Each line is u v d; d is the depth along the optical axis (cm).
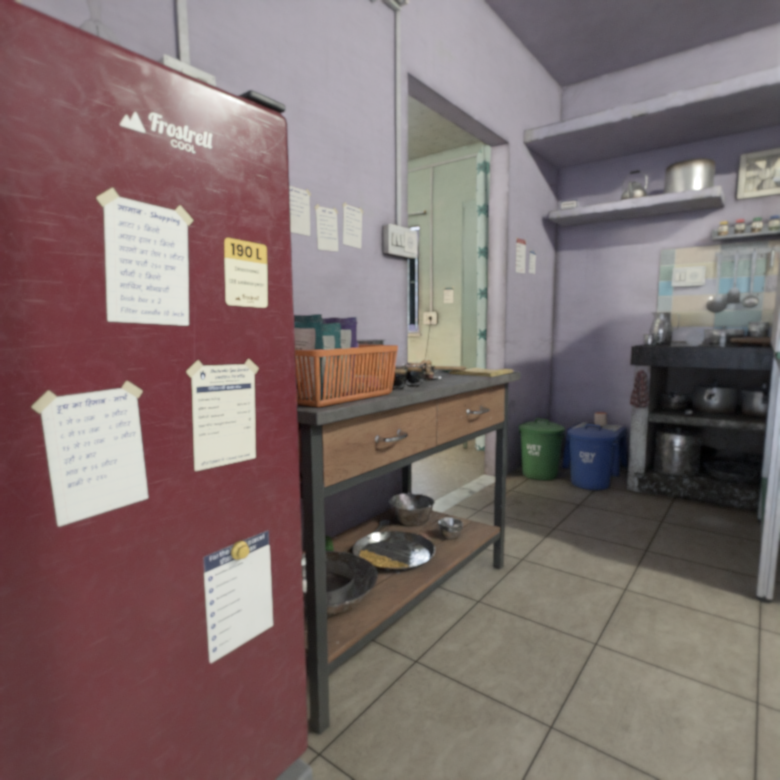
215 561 74.3
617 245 341.1
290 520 85.8
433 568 164.9
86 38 55.5
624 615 167.8
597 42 295.7
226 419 73.9
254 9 148.8
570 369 370.0
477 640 155.2
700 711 126.0
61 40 53.7
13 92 50.7
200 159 67.5
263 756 85.0
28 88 51.7
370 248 199.7
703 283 309.6
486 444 323.9
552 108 341.8
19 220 51.9
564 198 358.7
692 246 314.8
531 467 315.0
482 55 259.4
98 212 57.9
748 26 280.9
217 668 76.1
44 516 55.9
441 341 503.3
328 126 176.4
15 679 54.8
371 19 189.8
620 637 156.1
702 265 311.8
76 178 55.8
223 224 71.0
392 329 215.6
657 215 324.6
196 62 135.6
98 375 59.2
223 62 142.0
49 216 54.0
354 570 159.9
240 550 75.9
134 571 64.6
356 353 116.2
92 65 56.2
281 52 157.8
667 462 283.1
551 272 364.4
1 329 51.4
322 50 171.4
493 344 312.9
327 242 180.2
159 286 64.3
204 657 74.1
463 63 245.1
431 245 496.3
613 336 349.2
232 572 76.9
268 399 80.0
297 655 89.7
